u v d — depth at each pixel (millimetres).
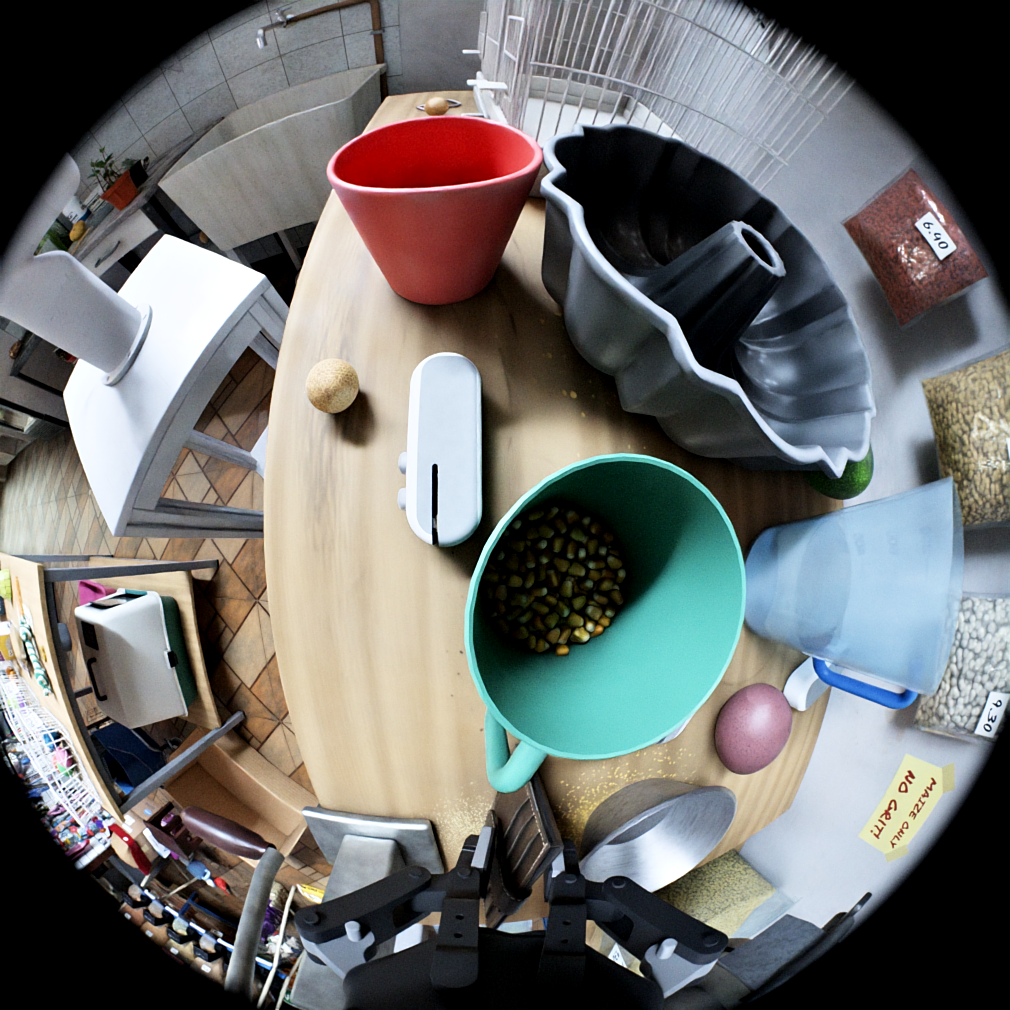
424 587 166
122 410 198
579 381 185
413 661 161
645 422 186
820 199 120
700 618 99
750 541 187
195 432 572
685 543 107
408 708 158
